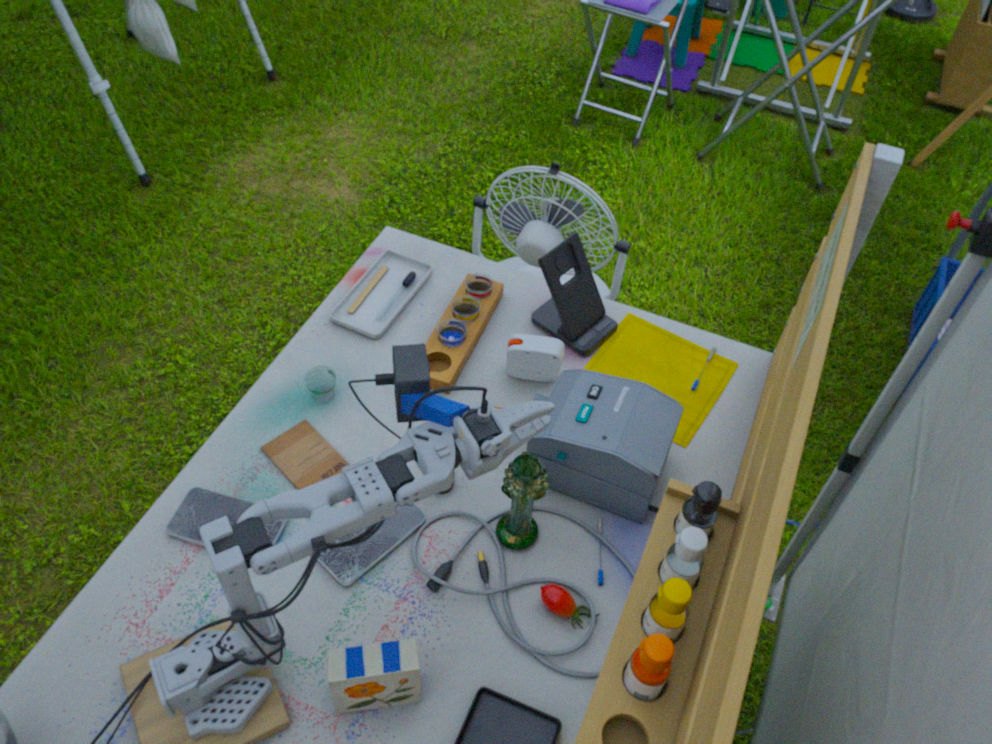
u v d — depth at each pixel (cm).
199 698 82.8
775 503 64.4
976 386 98.7
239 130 285.6
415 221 258.9
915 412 121.7
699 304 239.7
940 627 83.1
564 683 91.1
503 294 130.3
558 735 86.2
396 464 76.8
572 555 101.3
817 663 124.9
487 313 123.9
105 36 317.7
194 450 199.9
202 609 94.7
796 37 269.4
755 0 353.5
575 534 103.2
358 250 246.0
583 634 94.9
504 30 334.9
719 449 112.7
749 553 67.7
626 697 75.6
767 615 178.5
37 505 188.3
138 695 85.8
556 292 118.7
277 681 89.8
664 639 72.0
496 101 305.2
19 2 332.7
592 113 302.2
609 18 285.9
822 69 329.0
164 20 253.9
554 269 118.1
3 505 187.4
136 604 94.8
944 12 367.5
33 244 244.2
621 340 124.9
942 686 77.7
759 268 251.3
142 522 101.6
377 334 121.9
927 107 316.0
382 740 86.4
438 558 100.2
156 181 265.9
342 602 96.1
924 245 261.8
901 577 100.3
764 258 253.0
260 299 233.8
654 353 123.5
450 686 90.4
